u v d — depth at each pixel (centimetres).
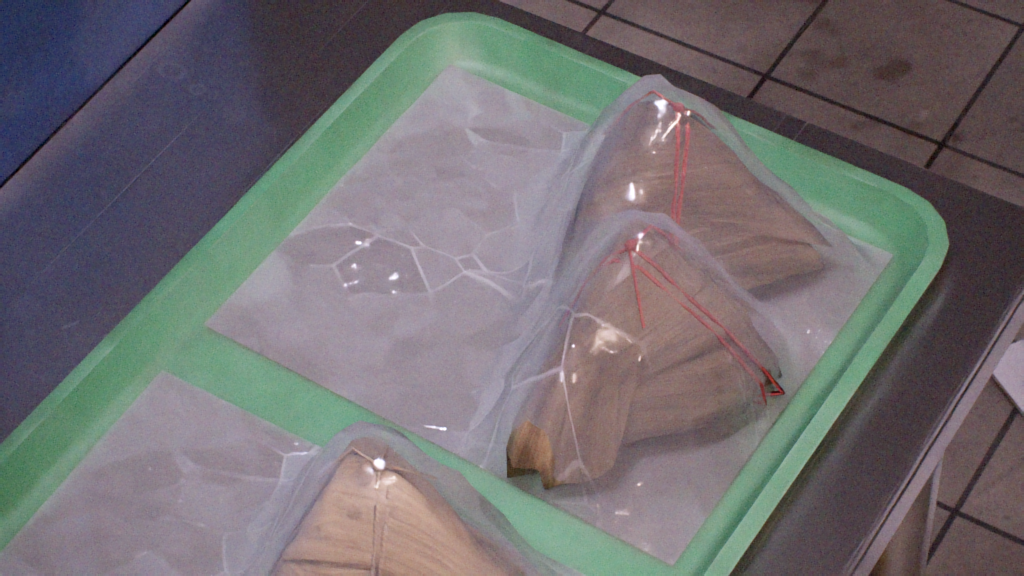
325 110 110.6
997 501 192.7
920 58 229.9
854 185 102.9
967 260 102.1
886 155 106.7
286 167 104.9
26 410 98.7
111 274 103.9
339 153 107.4
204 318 101.5
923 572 120.9
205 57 113.5
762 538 92.4
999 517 191.6
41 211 106.8
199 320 101.4
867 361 95.6
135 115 110.9
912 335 99.3
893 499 93.9
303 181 105.8
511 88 110.6
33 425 95.3
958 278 101.4
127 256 104.6
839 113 225.1
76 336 101.5
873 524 92.8
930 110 224.8
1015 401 198.4
